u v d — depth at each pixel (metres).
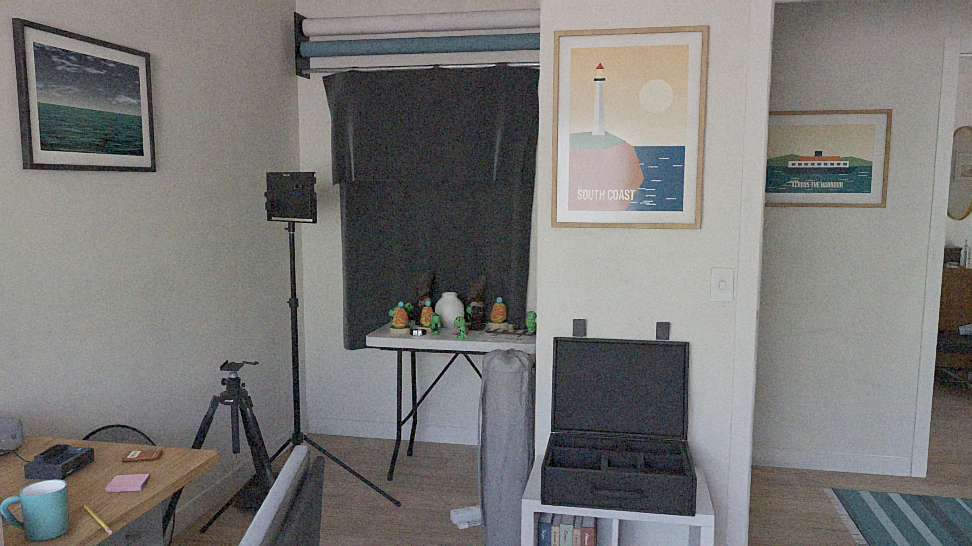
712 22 2.465
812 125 3.622
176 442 3.109
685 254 2.572
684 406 2.546
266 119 3.795
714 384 2.606
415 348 3.574
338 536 3.095
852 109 3.603
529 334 3.568
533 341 3.459
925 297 3.628
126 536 1.860
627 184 2.556
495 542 2.940
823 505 3.404
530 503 2.355
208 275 3.311
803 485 3.629
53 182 2.409
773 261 3.759
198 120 3.202
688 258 2.572
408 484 3.630
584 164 2.576
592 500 2.280
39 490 1.531
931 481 3.682
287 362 4.105
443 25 3.834
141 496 1.692
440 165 3.923
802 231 3.714
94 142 2.550
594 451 2.448
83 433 2.574
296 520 1.095
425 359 4.187
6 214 2.231
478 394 4.150
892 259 3.649
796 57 3.624
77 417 2.543
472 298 3.719
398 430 3.667
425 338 3.520
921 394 3.684
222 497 3.449
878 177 3.592
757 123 2.462
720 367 2.595
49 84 2.347
